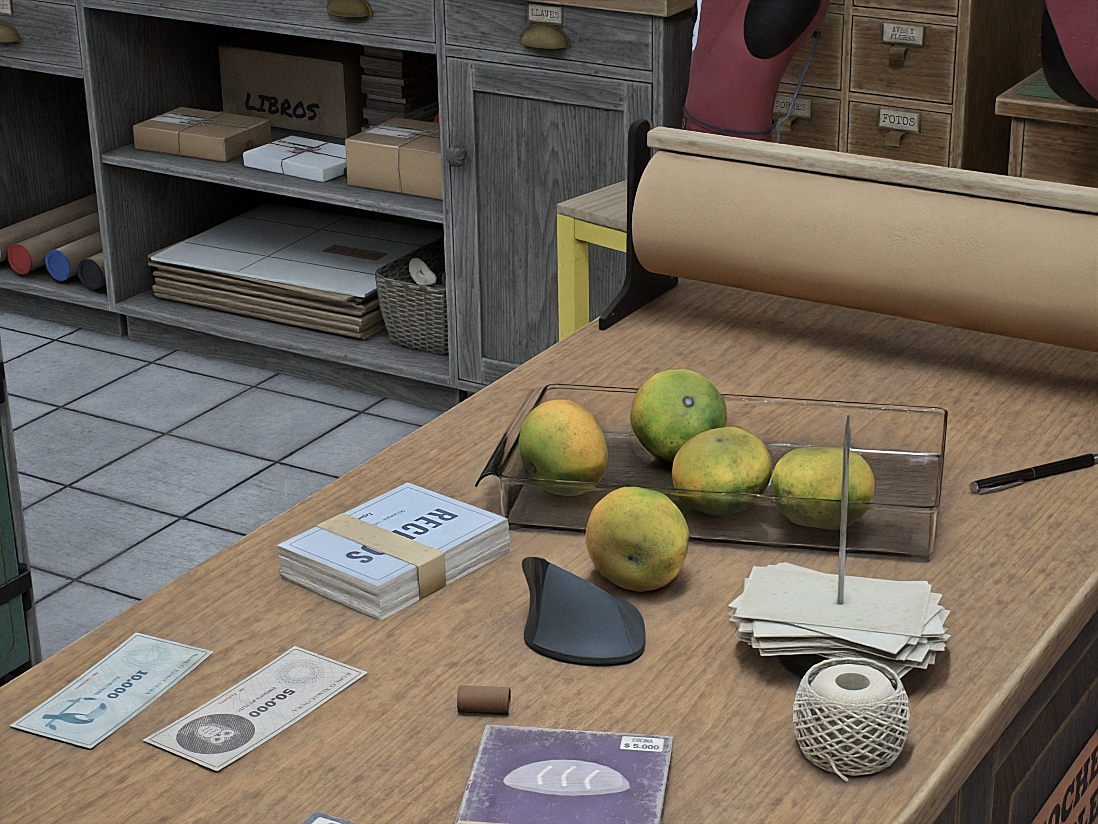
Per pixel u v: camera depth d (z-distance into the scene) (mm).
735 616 1501
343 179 4402
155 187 4771
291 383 4534
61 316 4882
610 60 3841
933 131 3546
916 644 1480
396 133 4350
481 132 4056
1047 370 2019
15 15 4579
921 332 2116
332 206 5080
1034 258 1891
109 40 4555
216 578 1660
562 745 1401
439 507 1702
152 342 4757
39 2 4529
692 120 3220
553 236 4054
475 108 4043
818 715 1376
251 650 1555
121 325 4795
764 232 2018
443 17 3999
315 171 4383
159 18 4676
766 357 2062
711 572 1654
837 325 2138
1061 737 1749
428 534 1659
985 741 1463
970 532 1709
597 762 1381
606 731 1445
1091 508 1746
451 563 1641
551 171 4003
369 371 4449
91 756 1428
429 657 1541
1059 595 1610
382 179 4311
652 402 1798
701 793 1374
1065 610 1590
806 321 2150
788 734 1437
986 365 2033
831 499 1659
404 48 4071
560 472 1734
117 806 1373
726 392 1984
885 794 1369
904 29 3509
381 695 1493
